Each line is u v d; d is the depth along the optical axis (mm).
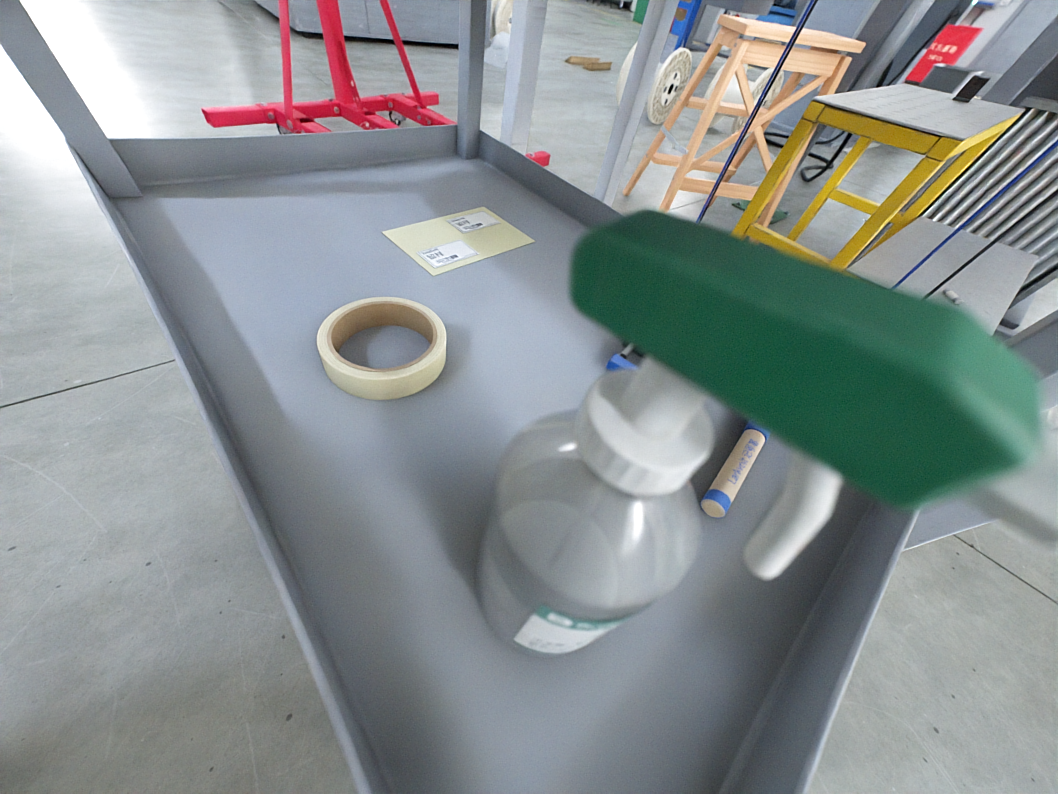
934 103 774
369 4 2824
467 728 182
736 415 343
